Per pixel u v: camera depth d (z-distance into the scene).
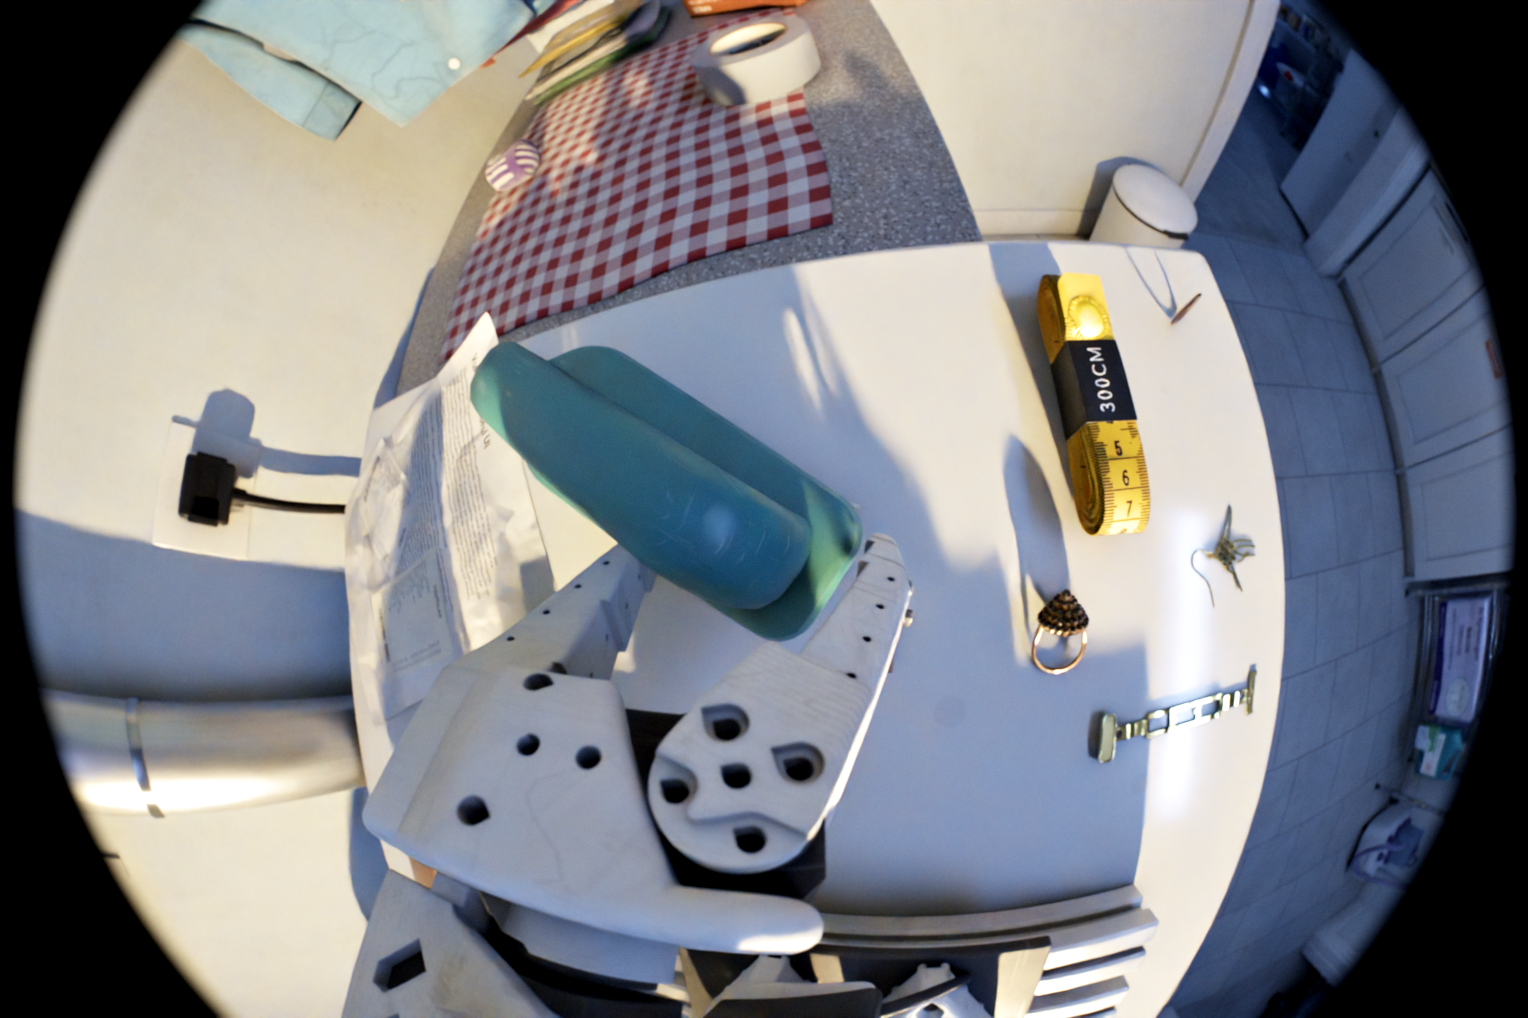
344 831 0.251
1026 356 0.145
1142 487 0.106
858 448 0.160
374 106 0.169
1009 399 0.145
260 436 0.246
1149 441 0.124
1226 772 0.087
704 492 0.084
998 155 0.819
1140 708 0.110
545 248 0.343
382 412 0.296
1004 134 0.748
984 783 0.124
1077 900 0.096
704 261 0.275
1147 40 0.327
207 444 0.182
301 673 0.269
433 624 0.221
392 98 0.170
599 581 0.091
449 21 0.129
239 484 0.221
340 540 0.343
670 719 0.055
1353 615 0.496
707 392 0.184
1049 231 1.040
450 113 0.397
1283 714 0.577
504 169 0.363
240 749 0.140
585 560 0.190
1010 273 0.151
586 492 0.091
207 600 0.176
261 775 0.149
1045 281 0.129
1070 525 0.131
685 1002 0.111
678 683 0.166
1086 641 0.117
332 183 0.264
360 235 0.328
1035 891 0.106
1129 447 0.110
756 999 0.065
